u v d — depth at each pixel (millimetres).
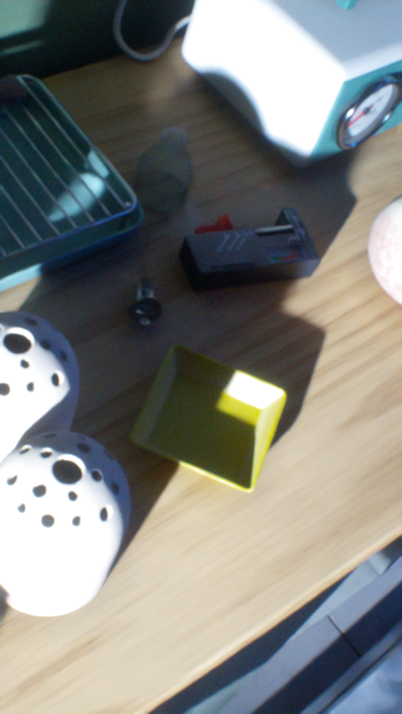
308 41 773
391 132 917
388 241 737
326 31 783
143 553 628
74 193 781
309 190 847
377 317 784
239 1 804
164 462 668
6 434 570
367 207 852
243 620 617
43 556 526
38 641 580
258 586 633
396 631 1365
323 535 664
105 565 558
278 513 666
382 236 743
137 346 716
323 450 703
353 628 1505
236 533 651
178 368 704
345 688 1301
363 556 666
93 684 573
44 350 567
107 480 534
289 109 815
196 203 808
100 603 603
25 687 563
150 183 809
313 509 674
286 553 651
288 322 760
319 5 802
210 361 699
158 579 620
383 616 1528
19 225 750
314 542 660
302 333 758
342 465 699
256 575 637
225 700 1211
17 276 702
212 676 876
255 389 701
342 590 1428
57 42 887
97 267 748
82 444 543
